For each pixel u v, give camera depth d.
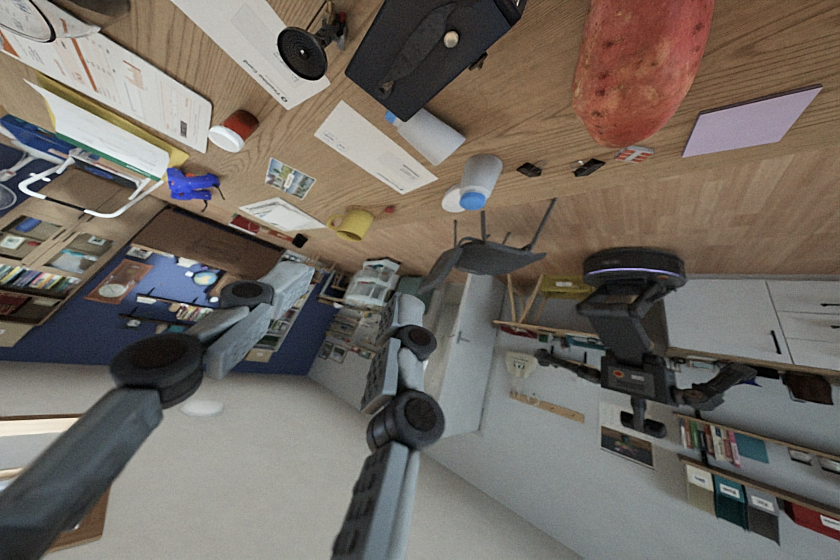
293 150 0.487
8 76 0.472
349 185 0.564
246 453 1.873
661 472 1.647
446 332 5.238
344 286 5.195
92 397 2.123
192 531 1.189
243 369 3.802
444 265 1.141
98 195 2.649
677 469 1.617
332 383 3.993
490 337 2.715
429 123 0.314
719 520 1.436
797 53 0.202
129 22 0.311
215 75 0.358
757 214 1.115
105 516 1.147
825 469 1.270
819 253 1.263
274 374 4.087
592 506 1.739
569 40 0.228
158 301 3.171
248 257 3.605
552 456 2.001
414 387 0.061
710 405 1.165
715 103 0.249
